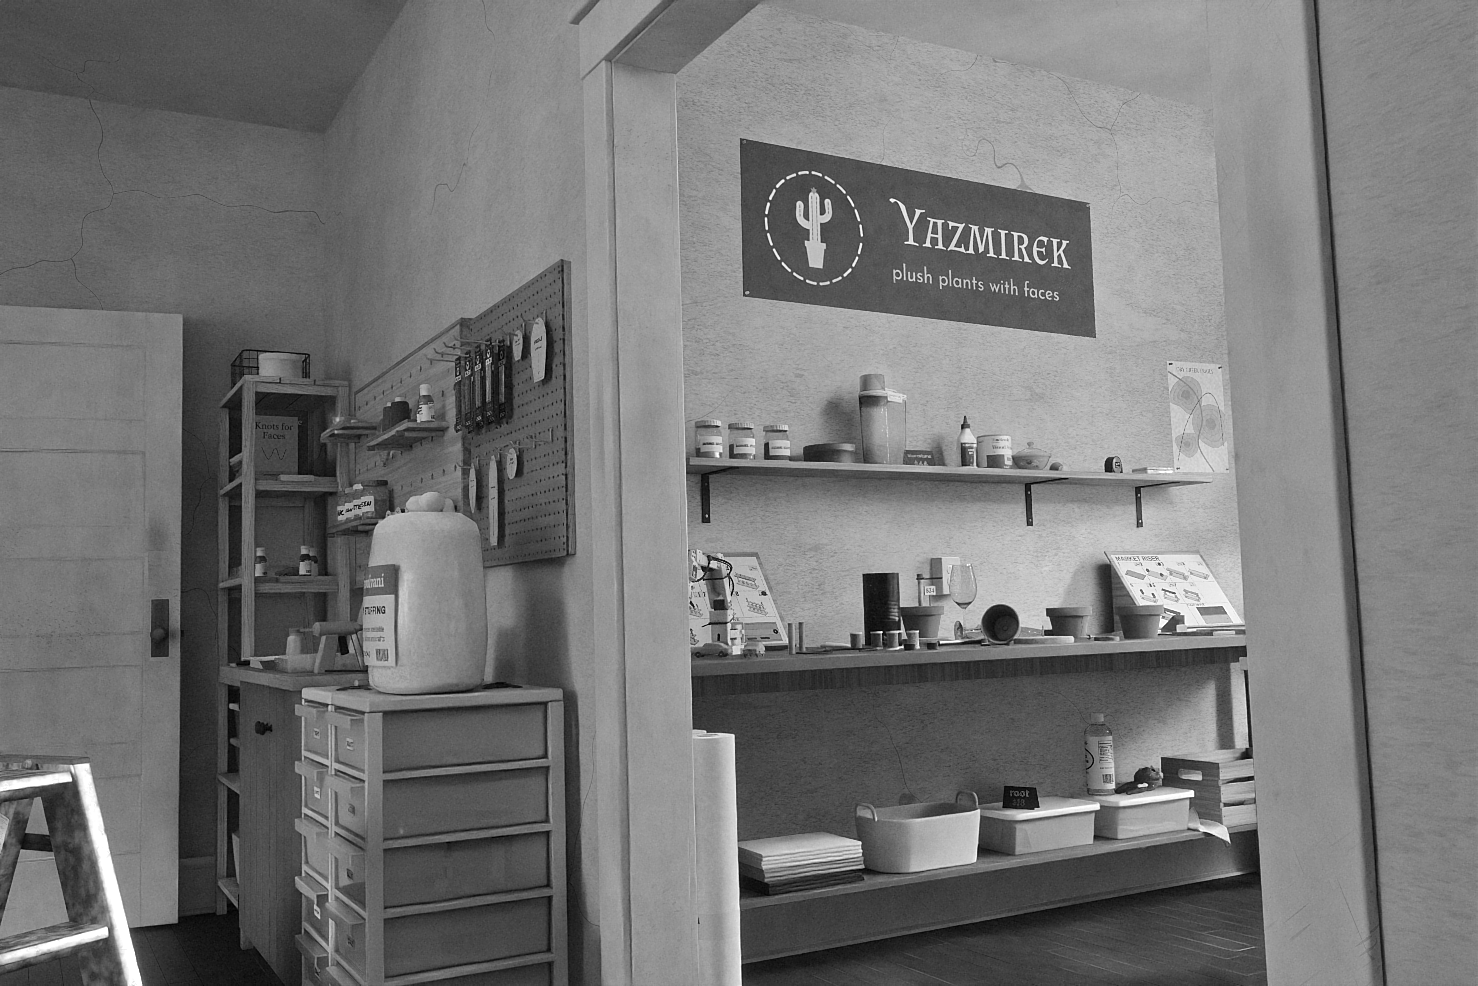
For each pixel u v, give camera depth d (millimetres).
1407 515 1065
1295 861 1131
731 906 2525
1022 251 4360
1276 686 1151
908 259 4122
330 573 4654
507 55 3055
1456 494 1029
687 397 3692
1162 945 3648
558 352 2676
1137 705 4430
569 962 2627
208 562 4549
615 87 2506
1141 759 4416
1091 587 4376
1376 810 1085
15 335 4216
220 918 4335
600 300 2498
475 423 3150
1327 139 1136
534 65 2893
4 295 4316
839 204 4010
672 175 2556
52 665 4167
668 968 2395
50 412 4242
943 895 3946
